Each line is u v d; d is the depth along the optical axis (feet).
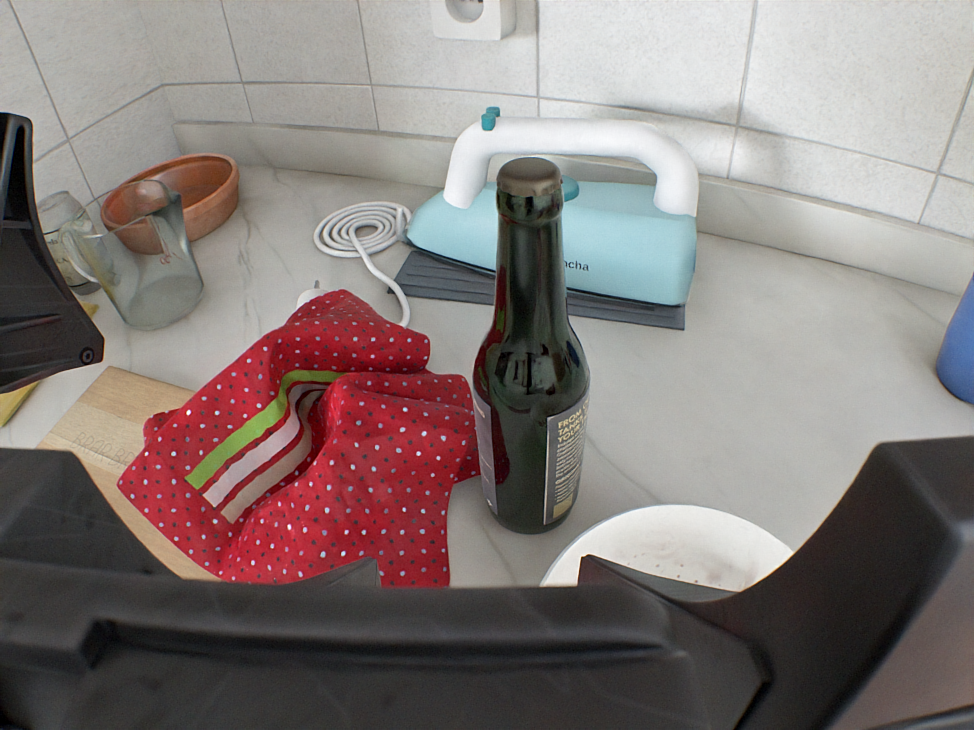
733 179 1.836
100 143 2.284
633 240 1.555
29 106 1.914
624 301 1.655
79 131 2.167
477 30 1.687
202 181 2.419
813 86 1.519
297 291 1.847
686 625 0.241
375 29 1.948
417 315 1.724
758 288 1.730
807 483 1.238
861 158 1.594
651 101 1.771
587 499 1.259
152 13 2.214
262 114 2.410
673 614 0.257
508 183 0.711
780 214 1.784
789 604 0.165
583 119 1.495
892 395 1.395
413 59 1.983
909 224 1.624
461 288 1.775
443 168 2.193
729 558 0.974
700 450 1.327
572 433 0.980
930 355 1.486
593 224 1.579
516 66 1.865
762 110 1.639
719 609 0.216
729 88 1.638
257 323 1.748
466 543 1.203
